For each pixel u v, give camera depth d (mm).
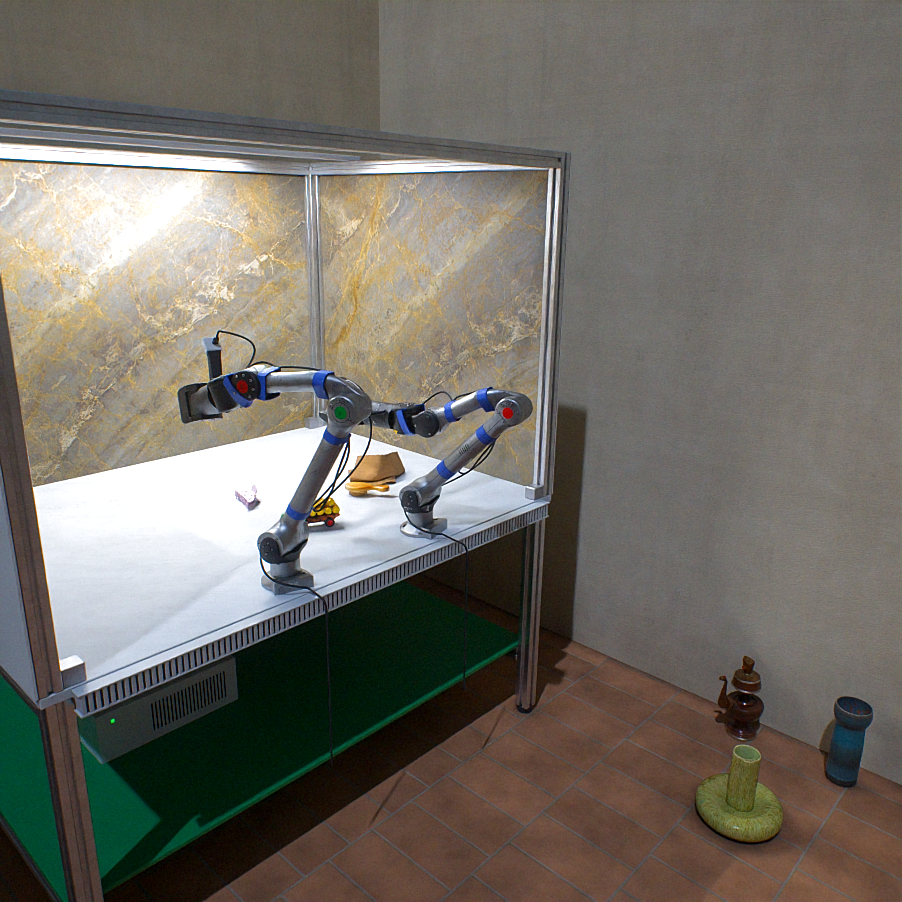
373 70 2964
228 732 2001
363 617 2577
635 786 2177
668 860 1929
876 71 1889
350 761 2254
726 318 2266
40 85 2158
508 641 2450
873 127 1918
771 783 2198
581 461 2721
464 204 2295
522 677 2467
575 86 2441
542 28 2477
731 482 2360
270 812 2058
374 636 2464
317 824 2021
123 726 1896
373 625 2529
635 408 2532
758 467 2293
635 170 2363
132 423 2451
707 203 2235
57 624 1534
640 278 2425
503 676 2681
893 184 1914
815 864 1926
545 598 2966
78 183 2187
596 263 2519
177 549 1879
